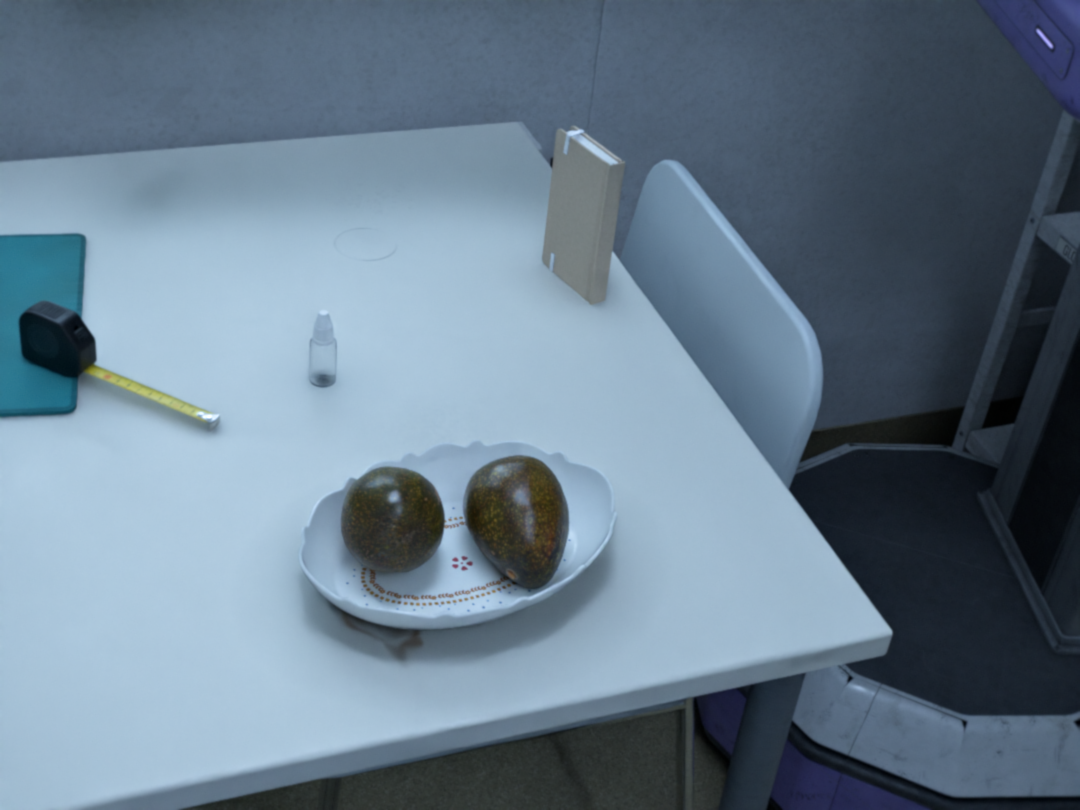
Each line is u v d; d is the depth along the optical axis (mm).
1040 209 2116
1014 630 1802
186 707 960
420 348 1298
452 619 993
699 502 1169
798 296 2160
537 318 1352
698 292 1396
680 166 1442
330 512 1072
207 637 1009
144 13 1590
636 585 1088
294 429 1194
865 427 2373
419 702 981
